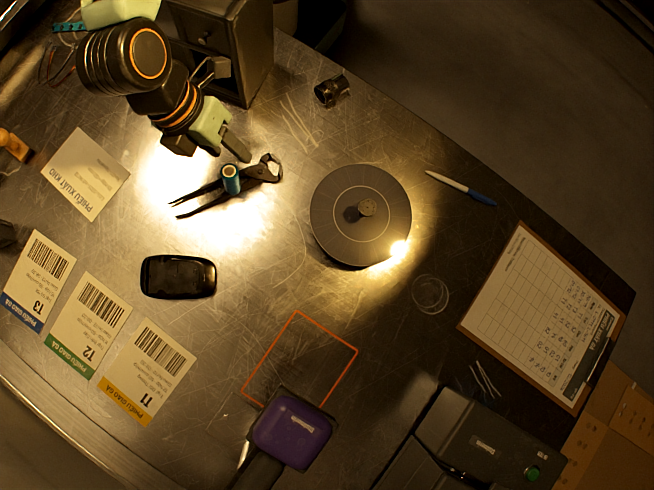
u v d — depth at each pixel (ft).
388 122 2.186
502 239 2.161
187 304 1.963
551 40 5.722
